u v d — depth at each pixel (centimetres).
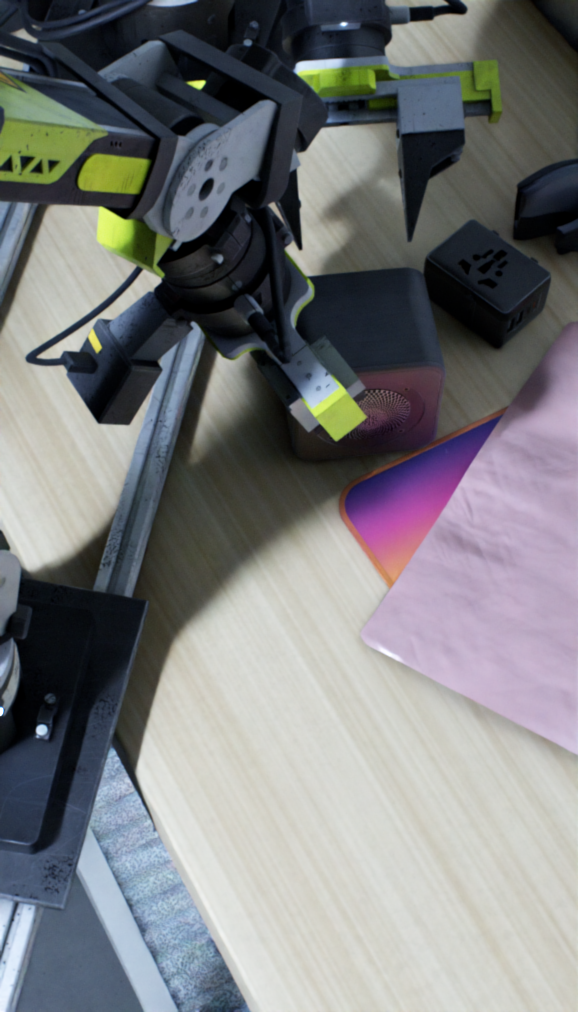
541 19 128.6
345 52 99.4
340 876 92.1
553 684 97.0
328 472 106.1
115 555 100.2
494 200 118.7
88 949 176.7
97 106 75.1
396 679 98.6
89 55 119.3
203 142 76.9
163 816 93.7
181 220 78.5
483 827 93.9
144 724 96.6
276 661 99.0
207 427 107.7
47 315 112.1
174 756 95.6
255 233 87.9
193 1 113.8
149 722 96.7
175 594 101.2
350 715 97.3
